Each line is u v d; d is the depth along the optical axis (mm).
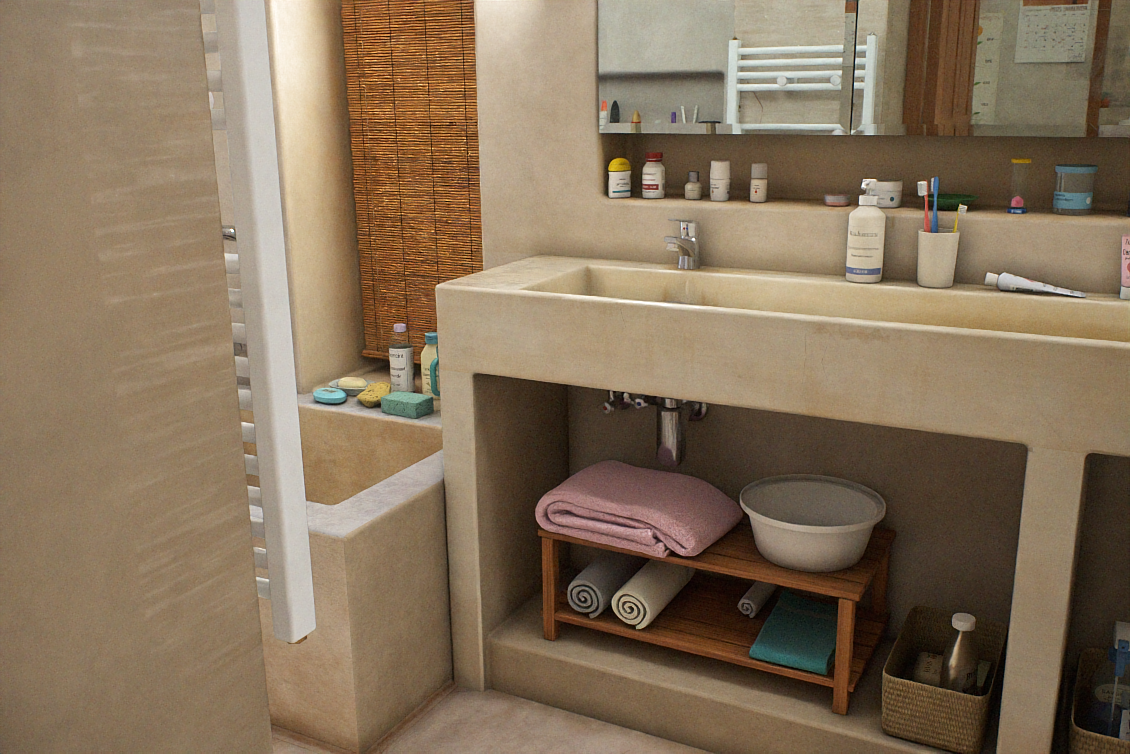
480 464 2175
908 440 2134
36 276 825
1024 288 1908
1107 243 1884
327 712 2079
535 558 2433
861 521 2103
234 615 1057
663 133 2369
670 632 2156
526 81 2341
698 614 2226
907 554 2191
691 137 2341
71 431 868
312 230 2791
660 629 2168
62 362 854
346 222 2906
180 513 980
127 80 878
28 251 817
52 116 822
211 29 2685
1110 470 1971
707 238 2231
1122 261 1842
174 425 962
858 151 2182
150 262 919
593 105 2280
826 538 1956
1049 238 1926
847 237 2095
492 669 2291
